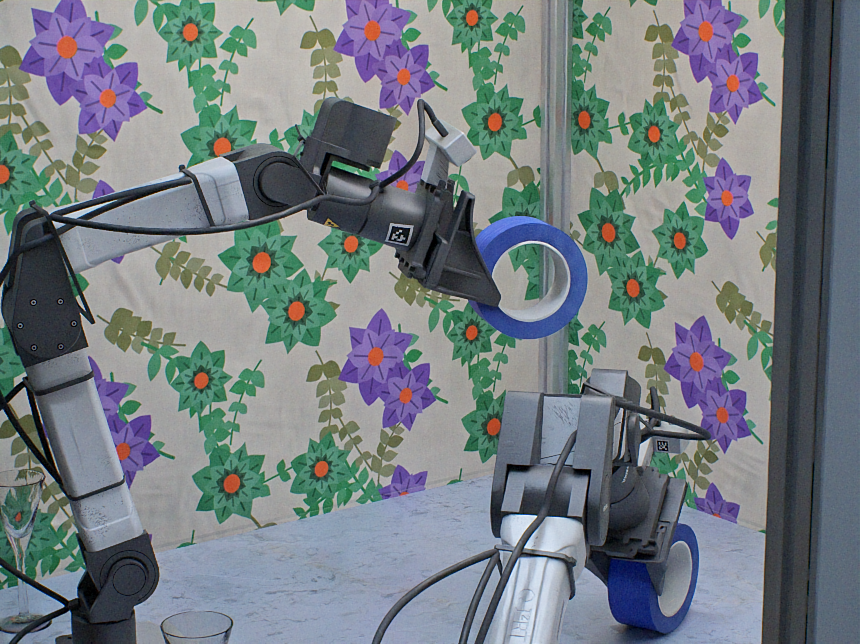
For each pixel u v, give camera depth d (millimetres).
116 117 2105
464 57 2390
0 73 2012
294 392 2320
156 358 2191
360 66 2295
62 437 1750
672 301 2373
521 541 1444
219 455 2269
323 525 2336
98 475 1769
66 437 1751
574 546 1482
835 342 875
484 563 2199
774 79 2185
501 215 2473
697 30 2273
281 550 2246
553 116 2463
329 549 2249
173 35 2131
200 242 2200
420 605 2069
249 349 2268
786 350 894
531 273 2523
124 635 1808
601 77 2422
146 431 2200
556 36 2438
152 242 1741
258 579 2150
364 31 2289
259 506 2318
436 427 2469
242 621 2025
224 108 2188
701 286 2328
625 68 2384
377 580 2146
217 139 2190
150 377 2191
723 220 2282
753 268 2253
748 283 2263
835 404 883
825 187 861
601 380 1848
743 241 2260
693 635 1981
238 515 2301
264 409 2297
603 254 2465
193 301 2209
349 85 2290
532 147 2485
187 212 1745
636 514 1874
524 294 2522
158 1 2112
